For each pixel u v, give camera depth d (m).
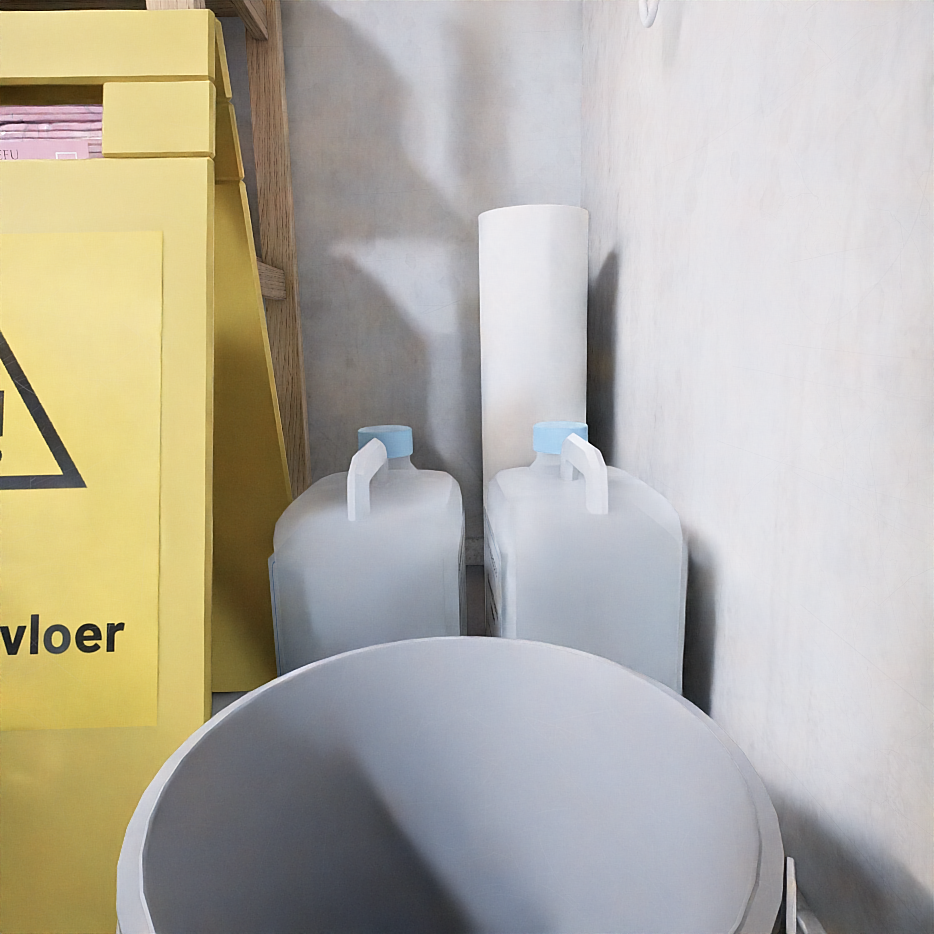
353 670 0.350
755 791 0.242
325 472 1.049
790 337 0.384
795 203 0.375
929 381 0.273
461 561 0.529
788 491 0.391
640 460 0.700
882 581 0.306
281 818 0.320
